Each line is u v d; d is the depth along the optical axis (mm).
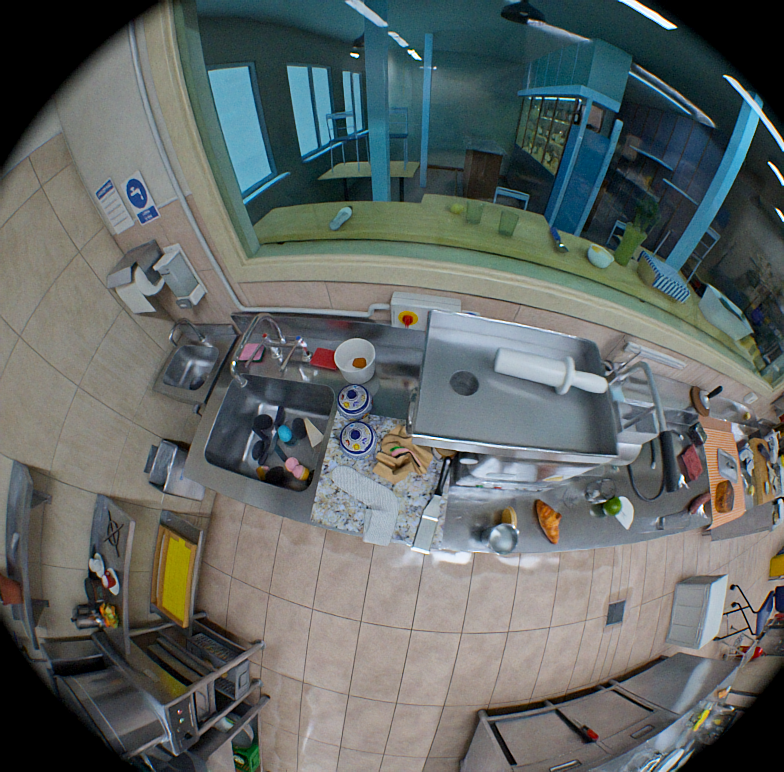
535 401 429
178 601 762
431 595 1263
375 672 994
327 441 813
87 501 488
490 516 707
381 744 645
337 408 805
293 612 1168
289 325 951
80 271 385
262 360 960
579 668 879
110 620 292
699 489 669
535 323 780
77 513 414
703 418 741
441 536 682
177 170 363
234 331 1031
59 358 373
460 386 508
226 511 1444
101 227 406
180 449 1022
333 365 928
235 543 1347
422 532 683
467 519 705
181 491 1011
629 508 680
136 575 664
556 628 1085
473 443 349
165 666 440
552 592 1220
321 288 792
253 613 1126
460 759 529
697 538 1186
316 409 1111
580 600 1162
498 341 488
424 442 380
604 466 764
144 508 845
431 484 755
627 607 1058
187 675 432
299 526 1443
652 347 707
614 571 1225
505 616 1172
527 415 416
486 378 449
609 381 547
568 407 423
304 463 1021
